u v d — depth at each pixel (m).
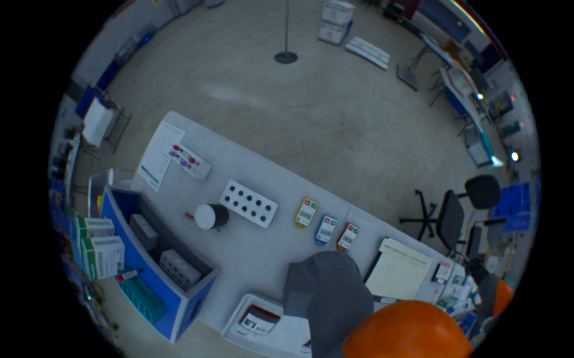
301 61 1.484
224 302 0.387
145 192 0.434
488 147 1.019
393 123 1.398
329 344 0.148
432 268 0.437
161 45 1.661
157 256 0.387
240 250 0.430
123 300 0.699
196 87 1.363
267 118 1.313
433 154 1.381
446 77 1.017
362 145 1.318
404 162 1.322
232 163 0.475
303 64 1.474
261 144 1.266
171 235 0.411
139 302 0.130
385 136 1.356
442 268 0.414
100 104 0.501
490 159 1.061
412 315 0.085
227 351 0.833
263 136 1.280
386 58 1.595
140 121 1.259
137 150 1.189
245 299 0.373
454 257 1.073
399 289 0.400
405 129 1.400
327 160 1.272
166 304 0.188
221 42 1.556
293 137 1.291
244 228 0.443
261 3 2.027
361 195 1.236
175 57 1.505
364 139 1.331
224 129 1.276
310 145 1.287
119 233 0.204
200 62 1.455
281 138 1.284
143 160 0.453
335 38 1.473
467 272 0.220
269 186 0.469
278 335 0.367
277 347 0.350
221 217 0.385
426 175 1.319
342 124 1.343
